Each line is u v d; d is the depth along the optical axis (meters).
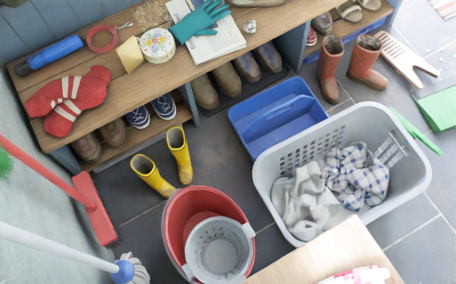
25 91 1.517
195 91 1.920
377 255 0.822
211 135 1.923
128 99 1.487
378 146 1.768
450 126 1.842
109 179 1.863
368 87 1.982
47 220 1.187
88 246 1.451
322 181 1.767
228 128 1.932
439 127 1.840
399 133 1.616
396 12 2.027
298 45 1.843
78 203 1.629
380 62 2.030
